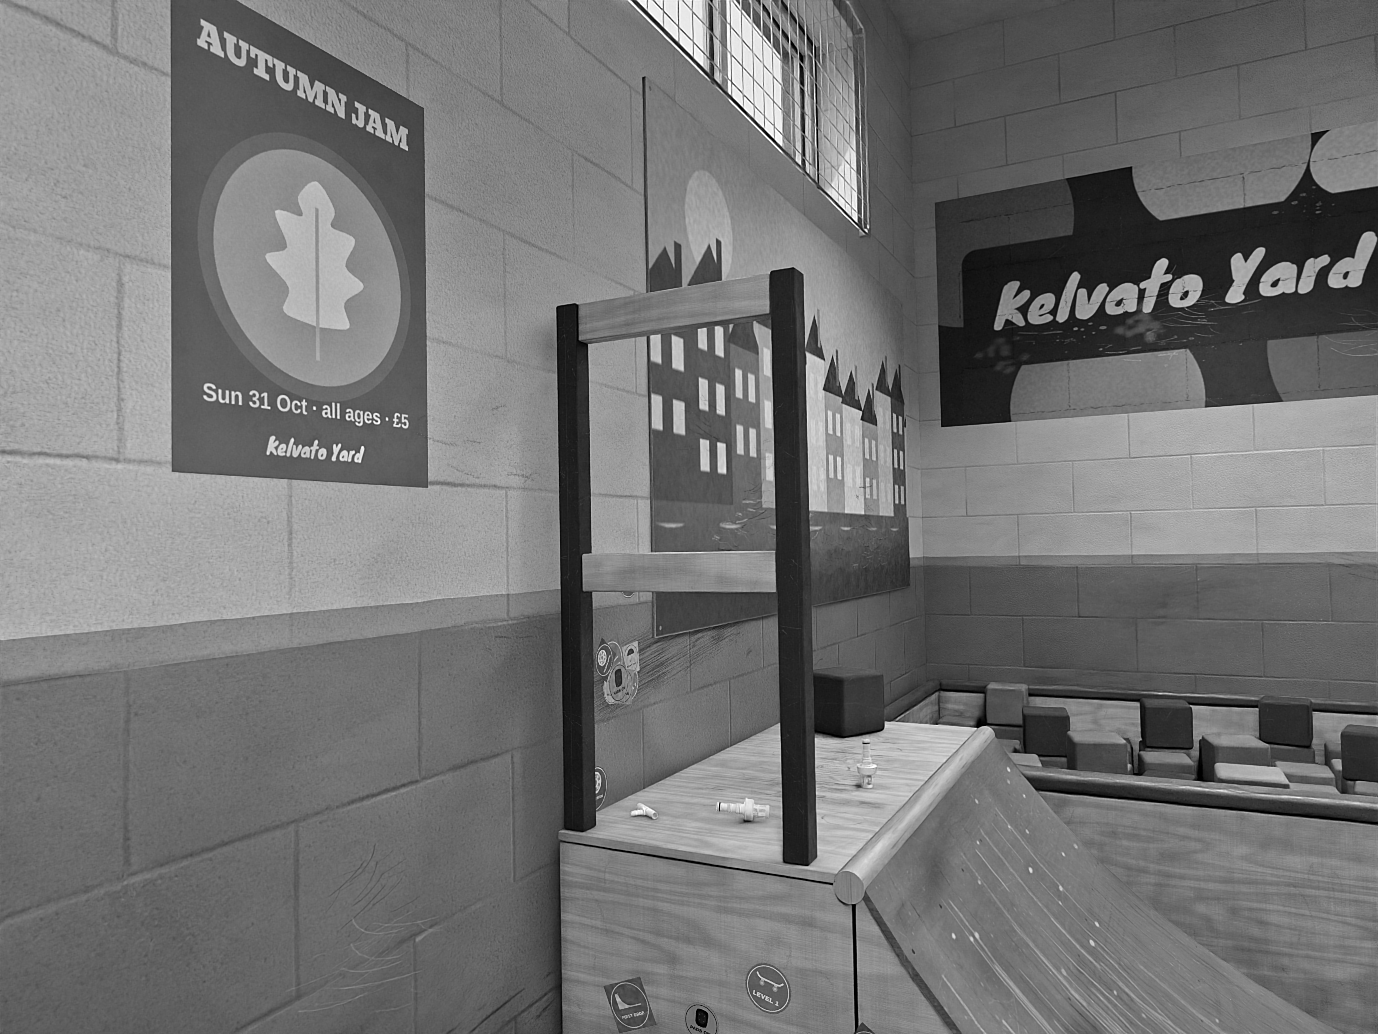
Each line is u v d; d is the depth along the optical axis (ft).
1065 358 13.353
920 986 4.501
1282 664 12.070
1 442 2.993
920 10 13.564
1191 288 12.630
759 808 5.574
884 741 7.756
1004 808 7.100
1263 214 12.259
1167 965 6.724
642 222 6.784
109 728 3.268
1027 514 13.554
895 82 13.666
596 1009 5.363
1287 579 12.062
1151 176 12.882
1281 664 12.075
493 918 5.064
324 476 4.138
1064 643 13.290
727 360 7.967
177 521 3.517
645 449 6.716
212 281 3.678
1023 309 13.631
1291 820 7.425
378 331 4.452
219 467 3.679
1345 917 7.250
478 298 5.118
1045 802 8.277
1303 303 12.035
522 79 5.541
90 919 3.190
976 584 13.869
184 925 3.491
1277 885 7.461
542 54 5.732
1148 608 12.802
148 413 3.430
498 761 5.143
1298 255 12.070
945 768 6.726
